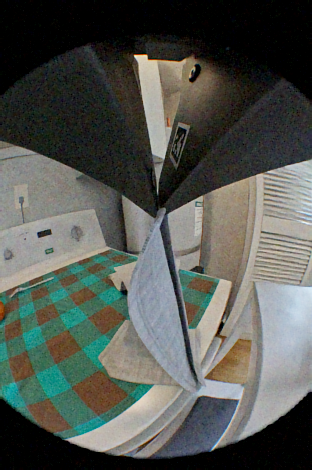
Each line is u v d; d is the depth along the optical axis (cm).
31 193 44.4
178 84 55.2
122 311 23.0
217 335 92.7
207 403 24.5
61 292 27.1
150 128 36.4
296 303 13.1
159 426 6.1
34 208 47.9
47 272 36.4
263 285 21.1
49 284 29.8
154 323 5.6
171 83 54.6
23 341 11.1
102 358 12.8
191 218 67.8
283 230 49.3
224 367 60.4
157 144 41.5
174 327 7.1
